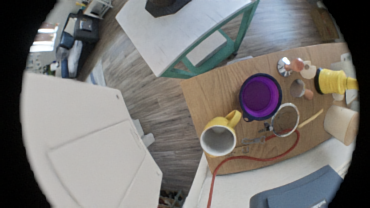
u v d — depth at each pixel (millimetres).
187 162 1428
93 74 1722
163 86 1252
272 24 692
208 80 313
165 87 1247
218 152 252
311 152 229
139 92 1389
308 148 236
